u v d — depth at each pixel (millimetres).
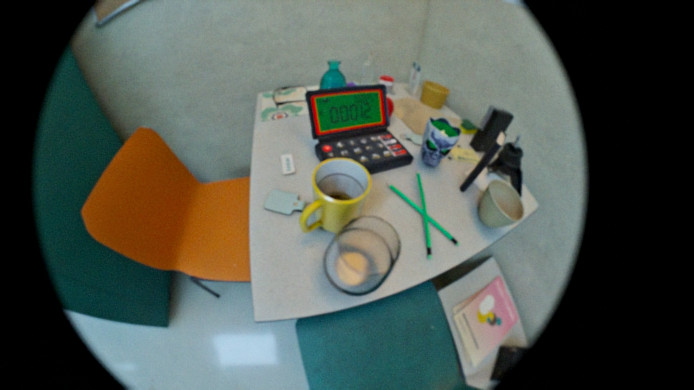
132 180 411
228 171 1028
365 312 420
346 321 406
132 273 548
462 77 502
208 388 463
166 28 413
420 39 621
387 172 371
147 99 586
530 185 320
